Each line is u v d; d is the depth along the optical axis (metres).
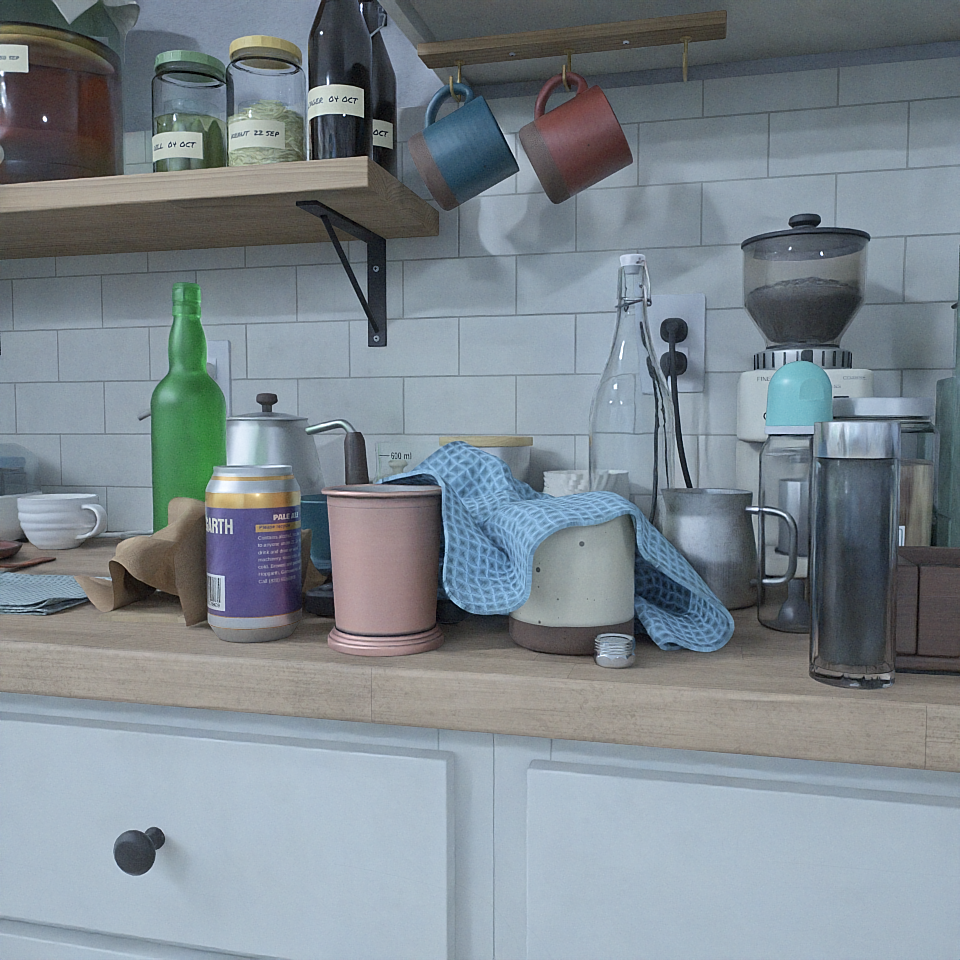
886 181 1.044
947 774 0.536
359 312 1.209
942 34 1.009
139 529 1.310
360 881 0.610
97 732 0.655
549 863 0.577
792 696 0.517
